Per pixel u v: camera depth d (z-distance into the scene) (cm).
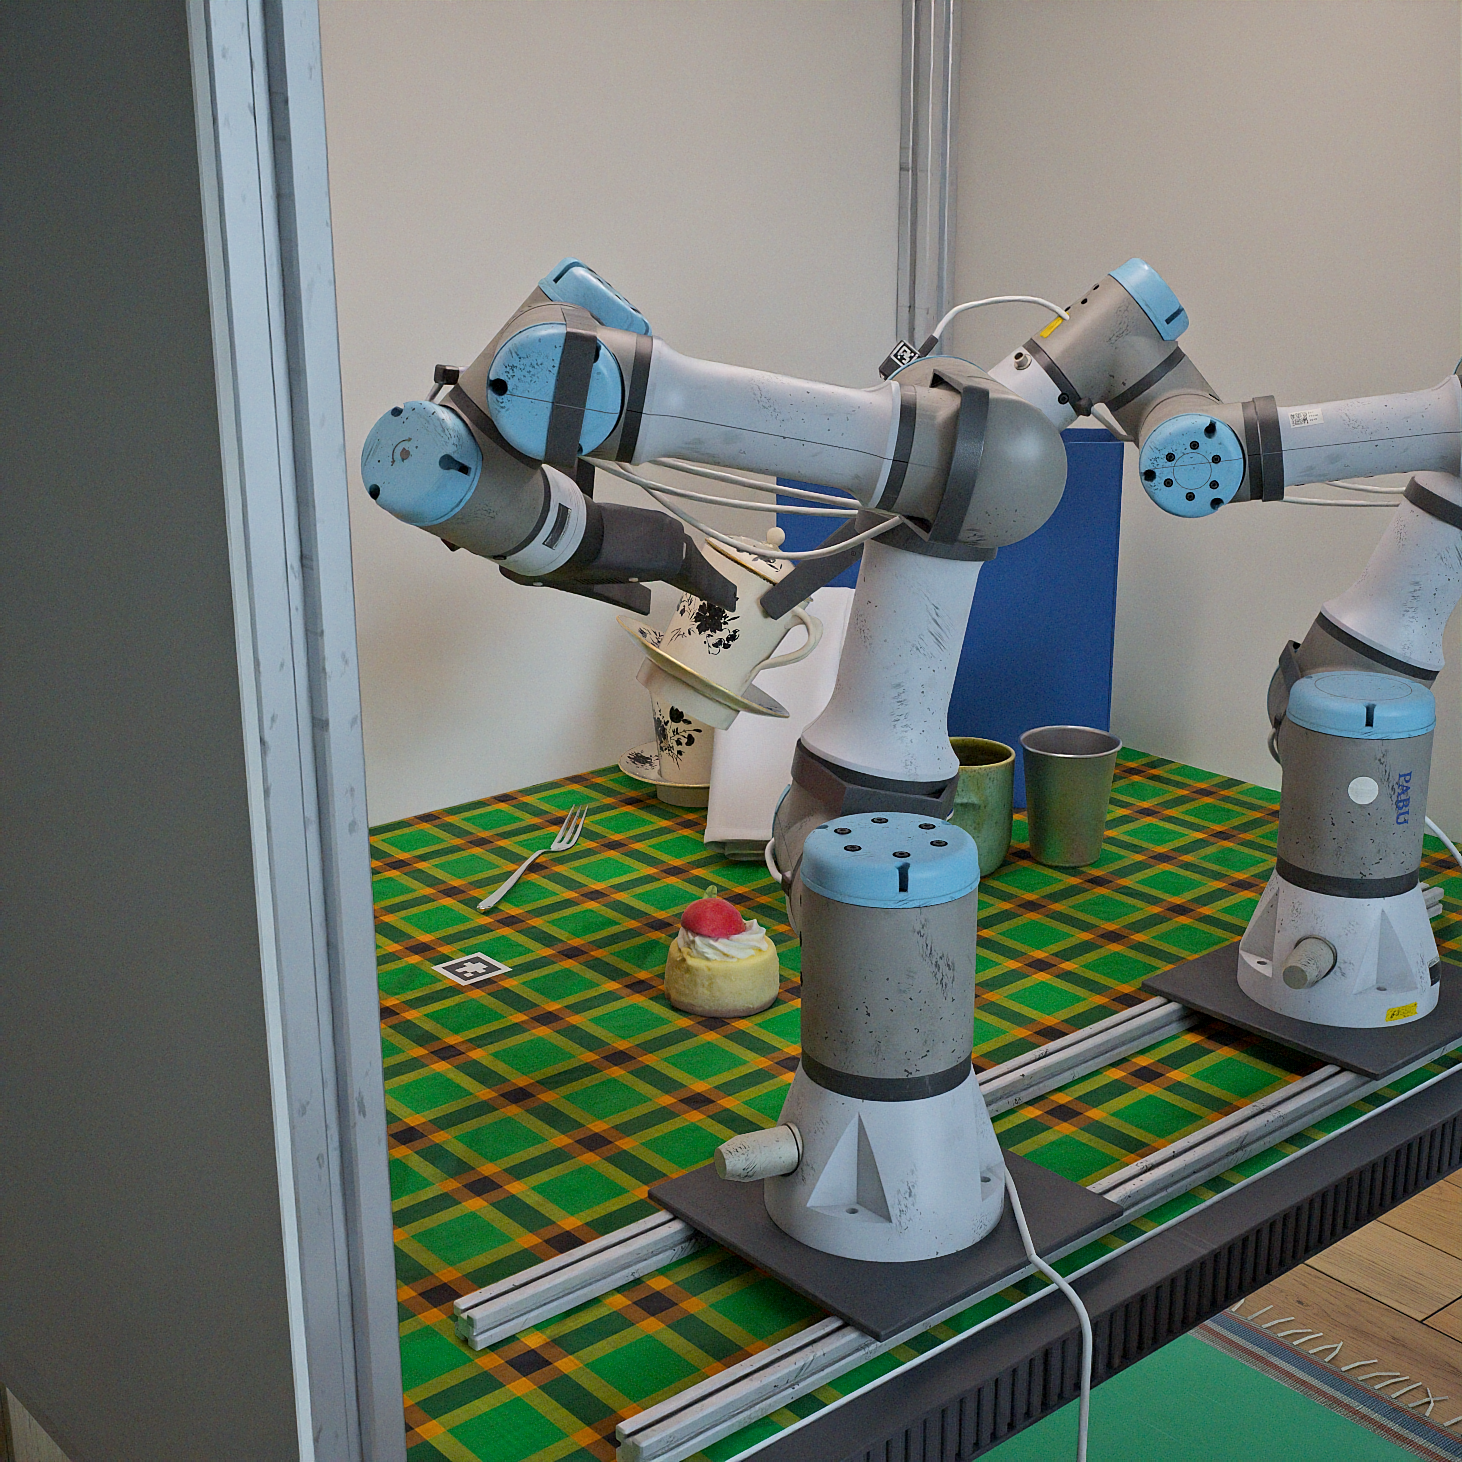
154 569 72.4
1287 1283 253.2
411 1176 118.9
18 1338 102.1
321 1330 77.3
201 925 75.4
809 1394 98.9
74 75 69.6
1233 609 183.2
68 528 77.5
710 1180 113.1
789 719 168.3
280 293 67.8
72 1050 88.2
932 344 142.4
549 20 169.1
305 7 65.2
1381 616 138.2
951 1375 100.8
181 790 74.4
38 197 73.7
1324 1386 232.1
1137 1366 197.9
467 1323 102.2
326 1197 76.1
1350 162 165.9
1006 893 160.4
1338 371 170.4
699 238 184.2
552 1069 131.8
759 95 185.0
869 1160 104.9
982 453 98.6
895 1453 97.3
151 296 68.4
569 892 161.0
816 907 103.7
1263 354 175.6
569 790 184.5
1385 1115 126.1
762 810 165.5
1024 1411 104.0
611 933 153.1
